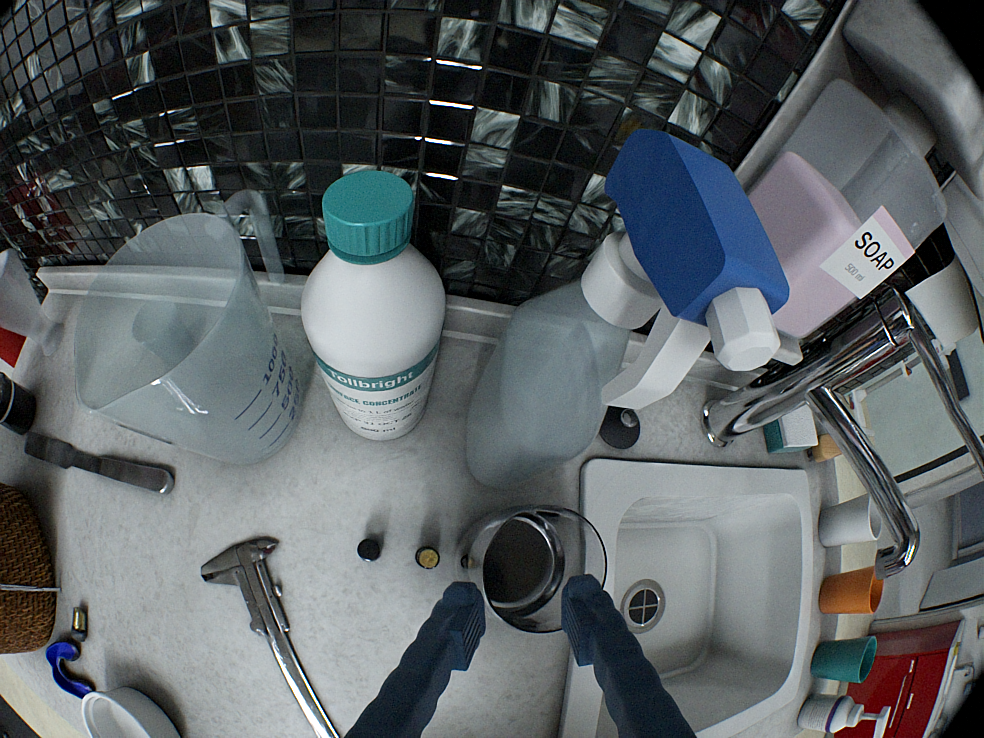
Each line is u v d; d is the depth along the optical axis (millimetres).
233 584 218
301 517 254
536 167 192
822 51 63
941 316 135
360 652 220
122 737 109
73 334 263
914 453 1124
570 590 155
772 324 63
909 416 1216
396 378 186
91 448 228
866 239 90
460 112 163
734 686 270
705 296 72
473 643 149
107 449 233
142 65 99
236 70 126
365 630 228
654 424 337
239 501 248
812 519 324
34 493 186
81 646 144
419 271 160
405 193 125
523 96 151
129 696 131
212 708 168
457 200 223
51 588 147
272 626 212
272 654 204
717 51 98
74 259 250
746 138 138
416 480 282
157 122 142
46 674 102
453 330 334
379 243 126
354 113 163
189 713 158
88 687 121
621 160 113
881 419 1487
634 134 102
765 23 71
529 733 205
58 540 180
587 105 150
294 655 206
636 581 412
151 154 164
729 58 99
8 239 183
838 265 110
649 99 137
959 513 1801
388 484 277
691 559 433
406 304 157
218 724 162
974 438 57
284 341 309
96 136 131
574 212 220
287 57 127
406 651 125
